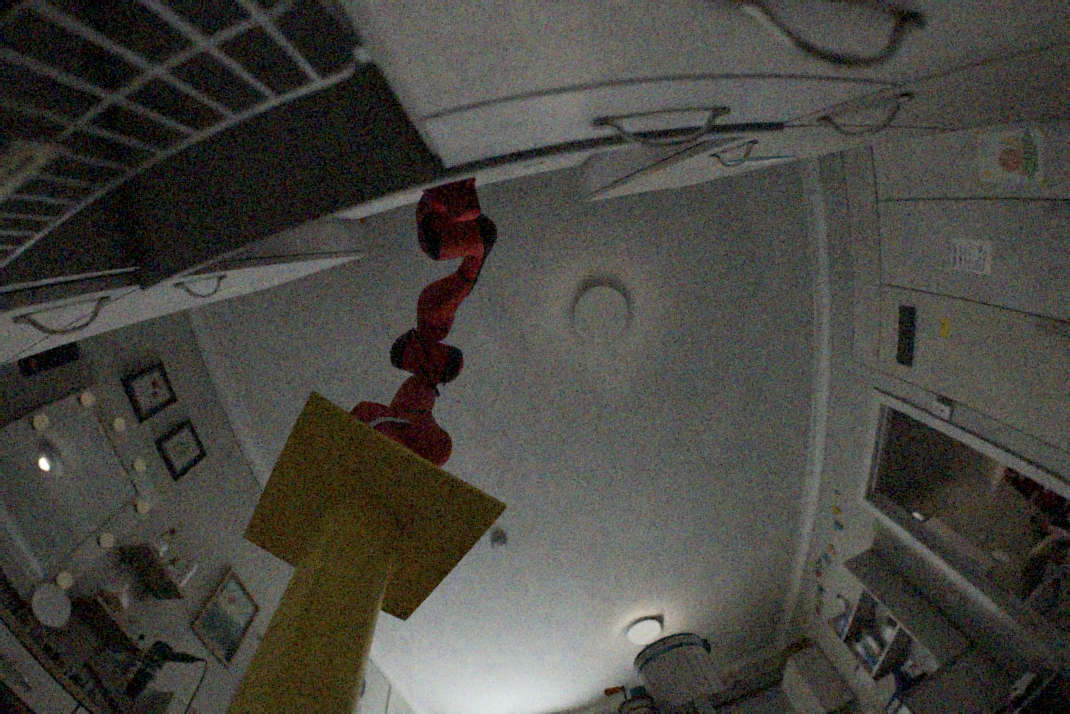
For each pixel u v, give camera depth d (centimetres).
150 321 164.6
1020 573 146.5
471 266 103.0
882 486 266.7
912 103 31.2
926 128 46.5
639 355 234.8
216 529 179.5
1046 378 93.6
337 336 216.8
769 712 78.9
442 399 232.9
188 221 40.9
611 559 280.8
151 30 32.1
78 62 28.0
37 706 43.1
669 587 297.6
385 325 217.5
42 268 26.4
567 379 235.5
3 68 18.2
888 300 178.3
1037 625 91.6
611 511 266.8
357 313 214.1
